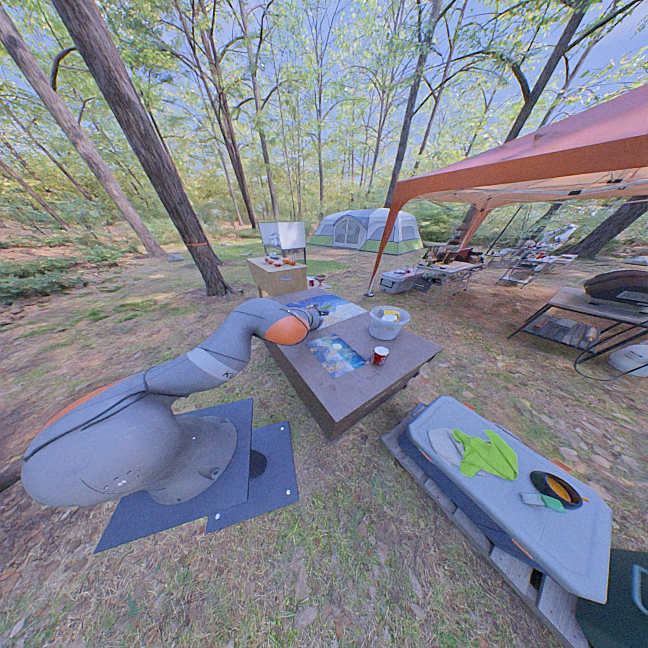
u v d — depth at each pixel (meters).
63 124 4.653
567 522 0.575
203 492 0.450
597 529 0.558
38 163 22.396
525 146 1.536
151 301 3.127
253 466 0.820
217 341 0.384
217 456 0.474
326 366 0.790
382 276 3.235
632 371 1.495
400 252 6.870
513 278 3.576
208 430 0.475
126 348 1.970
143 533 0.392
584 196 2.584
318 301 1.422
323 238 9.467
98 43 1.491
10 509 0.867
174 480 0.390
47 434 0.258
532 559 0.538
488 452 0.735
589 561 0.509
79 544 0.771
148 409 0.319
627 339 1.402
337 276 4.378
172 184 2.206
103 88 1.631
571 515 0.589
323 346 0.915
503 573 0.653
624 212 4.988
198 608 0.640
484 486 0.655
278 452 1.061
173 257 6.214
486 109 16.581
